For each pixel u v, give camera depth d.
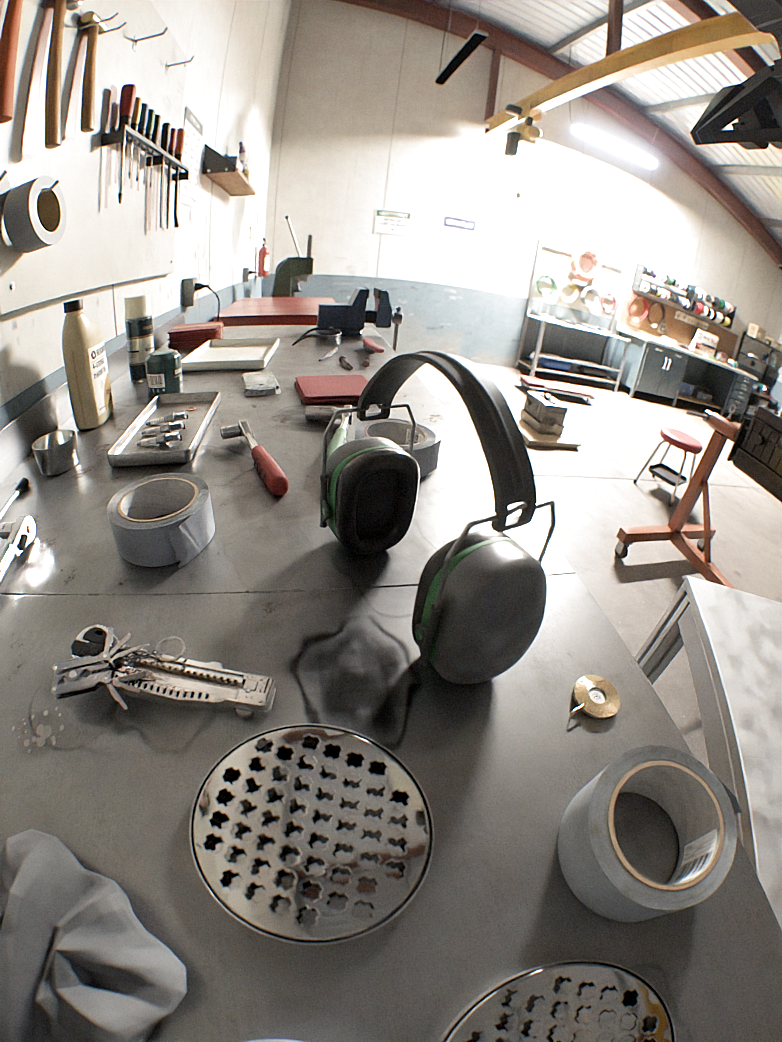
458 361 0.253
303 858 0.183
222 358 1.024
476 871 0.195
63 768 0.202
